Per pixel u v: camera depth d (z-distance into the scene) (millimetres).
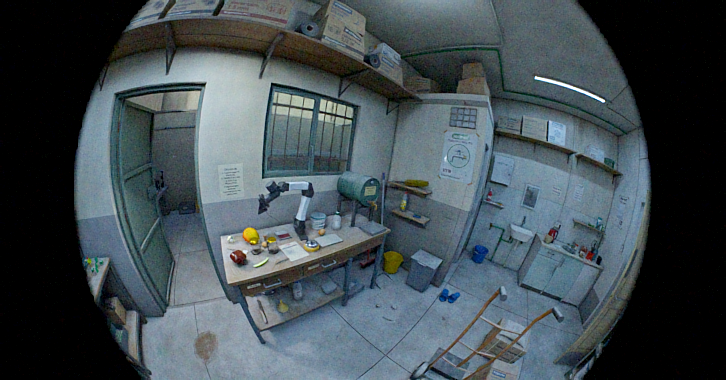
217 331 845
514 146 2192
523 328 768
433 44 1459
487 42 1036
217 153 944
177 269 1232
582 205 1234
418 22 1124
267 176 1330
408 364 955
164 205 2100
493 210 2584
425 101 1901
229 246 988
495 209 2556
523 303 1420
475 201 2306
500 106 2238
